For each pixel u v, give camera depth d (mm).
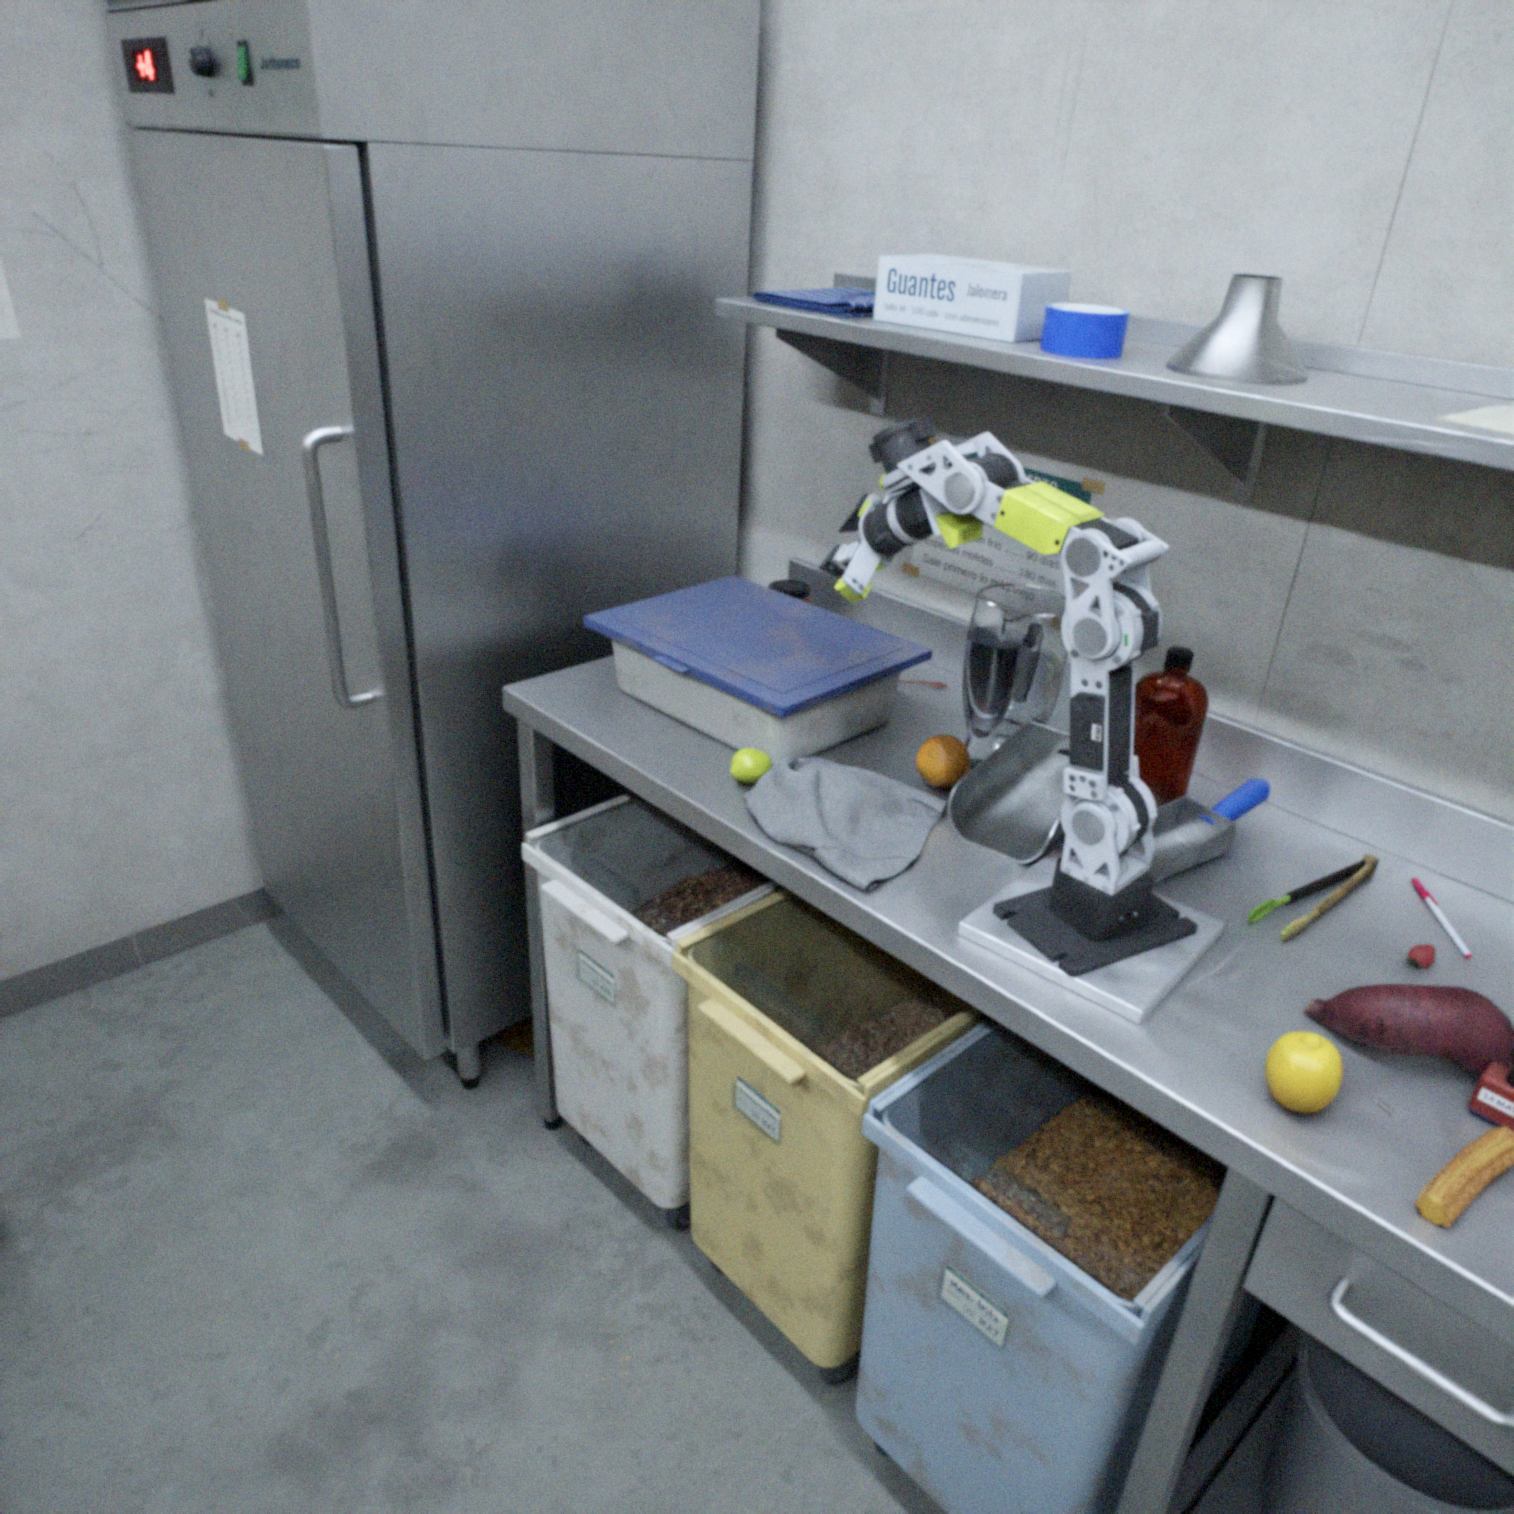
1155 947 1206
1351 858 1420
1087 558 1075
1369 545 1372
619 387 1818
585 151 1632
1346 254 1302
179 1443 1611
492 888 2022
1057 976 1168
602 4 1570
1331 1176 964
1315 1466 1272
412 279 1530
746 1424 1675
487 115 1518
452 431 1650
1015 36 1513
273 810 2295
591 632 1962
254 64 1464
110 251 1994
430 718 1804
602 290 1733
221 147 1608
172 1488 1558
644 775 1525
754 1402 1705
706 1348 1778
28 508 2051
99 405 2068
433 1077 2260
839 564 1314
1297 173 1315
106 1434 1617
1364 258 1290
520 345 1673
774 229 1908
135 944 2482
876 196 1743
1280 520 1440
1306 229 1325
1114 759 1155
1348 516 1380
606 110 1631
